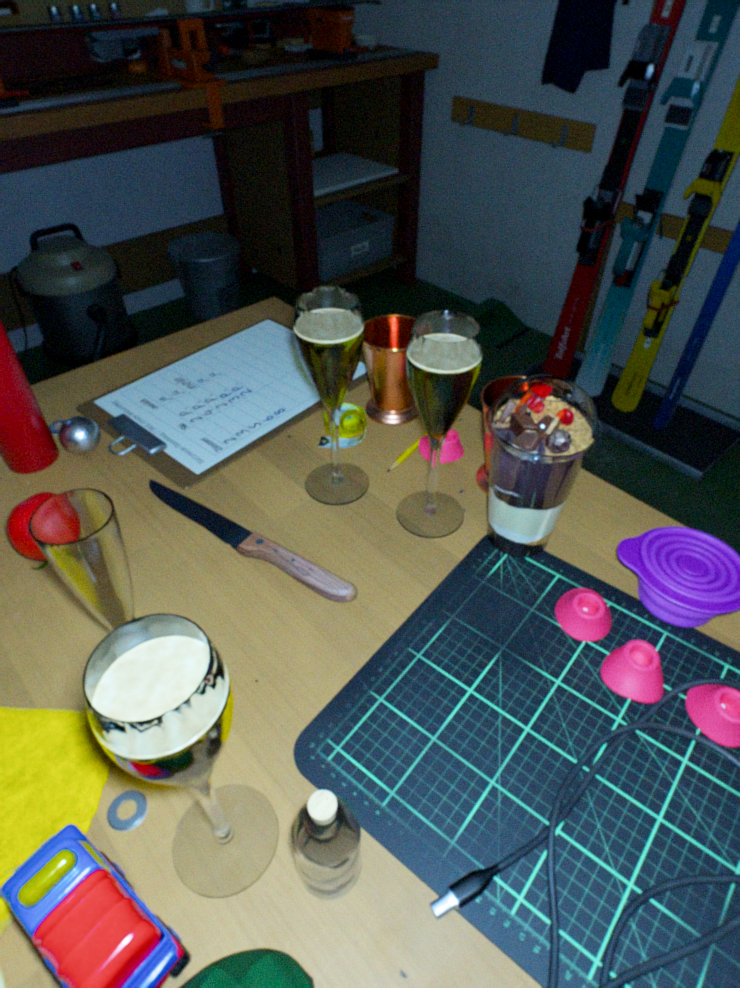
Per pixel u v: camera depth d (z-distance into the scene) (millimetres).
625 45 1799
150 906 381
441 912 369
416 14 2250
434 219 2629
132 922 310
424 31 2257
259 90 1853
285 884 389
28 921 310
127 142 1734
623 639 520
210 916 377
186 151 2408
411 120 2357
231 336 896
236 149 2377
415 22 2268
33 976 355
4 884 345
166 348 879
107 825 415
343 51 2029
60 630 528
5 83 1794
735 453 1917
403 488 663
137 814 417
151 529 617
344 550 597
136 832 411
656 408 2075
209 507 640
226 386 800
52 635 525
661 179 1734
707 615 507
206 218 2571
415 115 2357
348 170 2472
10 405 622
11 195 2089
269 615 541
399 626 529
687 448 1917
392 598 555
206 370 828
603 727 463
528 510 536
